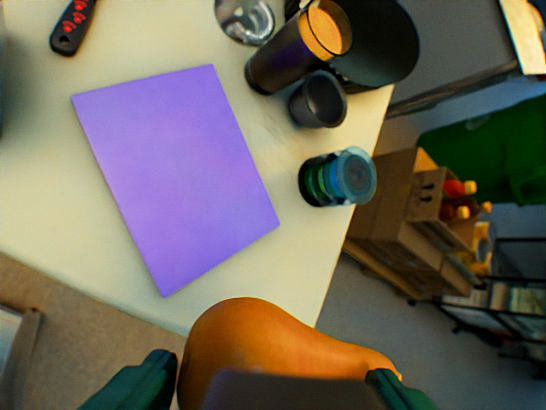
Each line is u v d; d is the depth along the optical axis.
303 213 0.459
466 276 1.386
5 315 0.662
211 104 0.386
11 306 0.771
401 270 1.452
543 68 1.018
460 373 2.026
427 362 1.807
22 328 0.613
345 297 1.484
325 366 0.137
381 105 0.608
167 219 0.336
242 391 0.050
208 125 0.380
